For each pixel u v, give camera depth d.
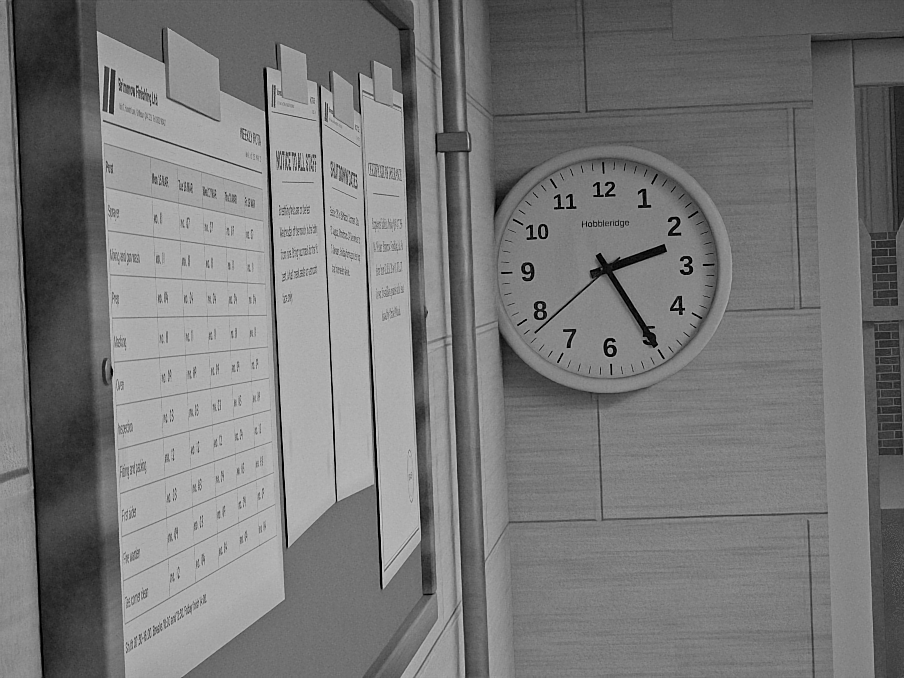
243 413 0.905
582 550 2.514
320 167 1.132
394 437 1.395
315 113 1.123
